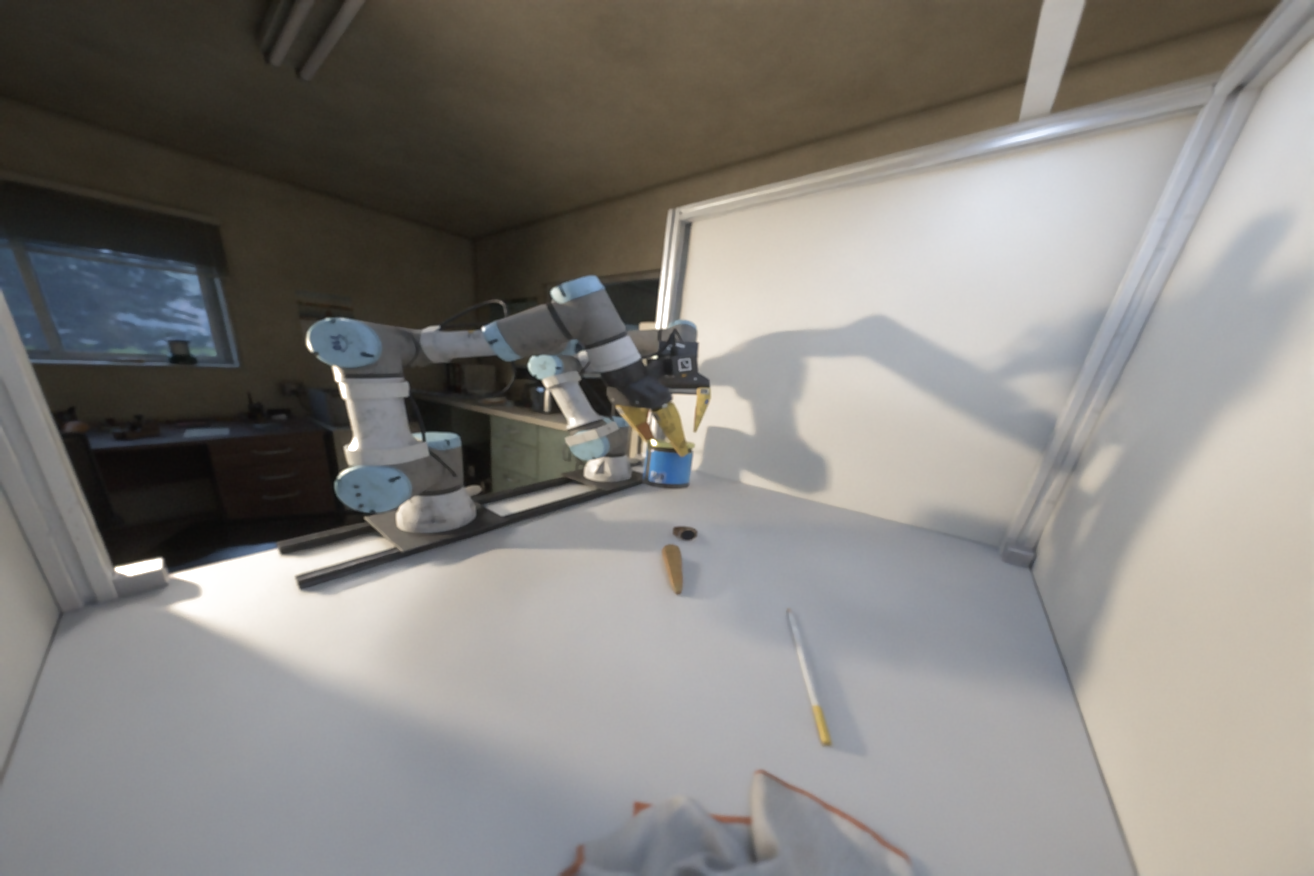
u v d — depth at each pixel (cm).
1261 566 25.2
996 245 69.2
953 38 100.2
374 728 32.8
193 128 164.0
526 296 271.4
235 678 36.9
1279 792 19.7
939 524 82.4
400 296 269.6
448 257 286.6
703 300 107.9
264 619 45.0
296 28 101.0
